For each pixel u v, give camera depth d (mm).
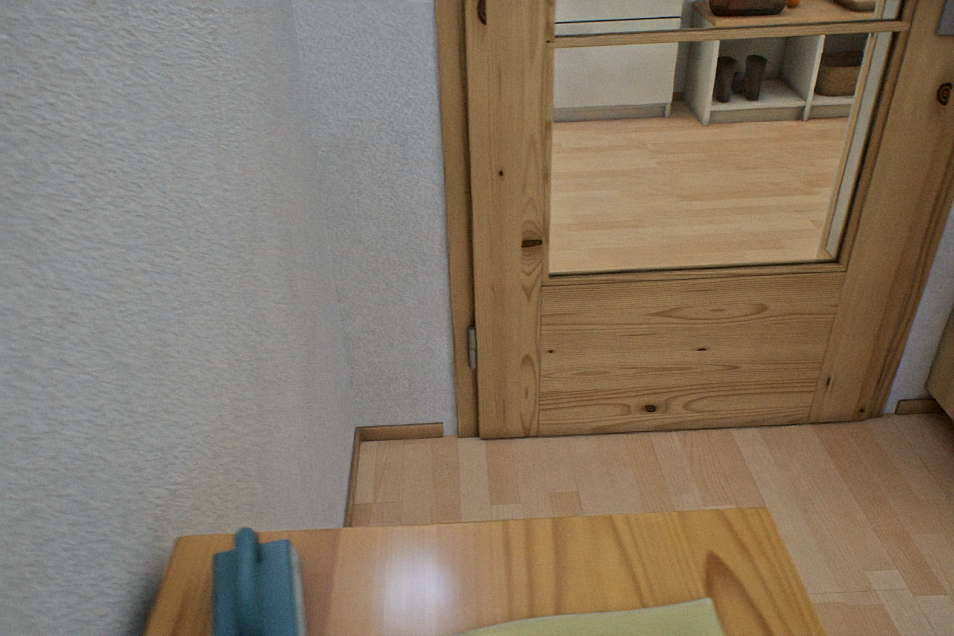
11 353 458
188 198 781
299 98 1399
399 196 1585
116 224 610
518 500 1751
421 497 1770
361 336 1769
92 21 586
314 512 1347
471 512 1727
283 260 1201
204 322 811
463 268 1664
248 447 954
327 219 1608
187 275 767
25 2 493
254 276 1023
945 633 1441
